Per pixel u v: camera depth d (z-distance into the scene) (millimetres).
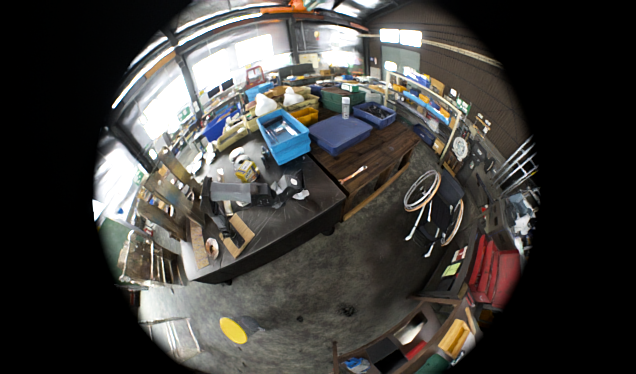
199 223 661
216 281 708
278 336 581
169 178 2455
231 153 1090
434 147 1676
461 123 2469
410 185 1502
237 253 617
